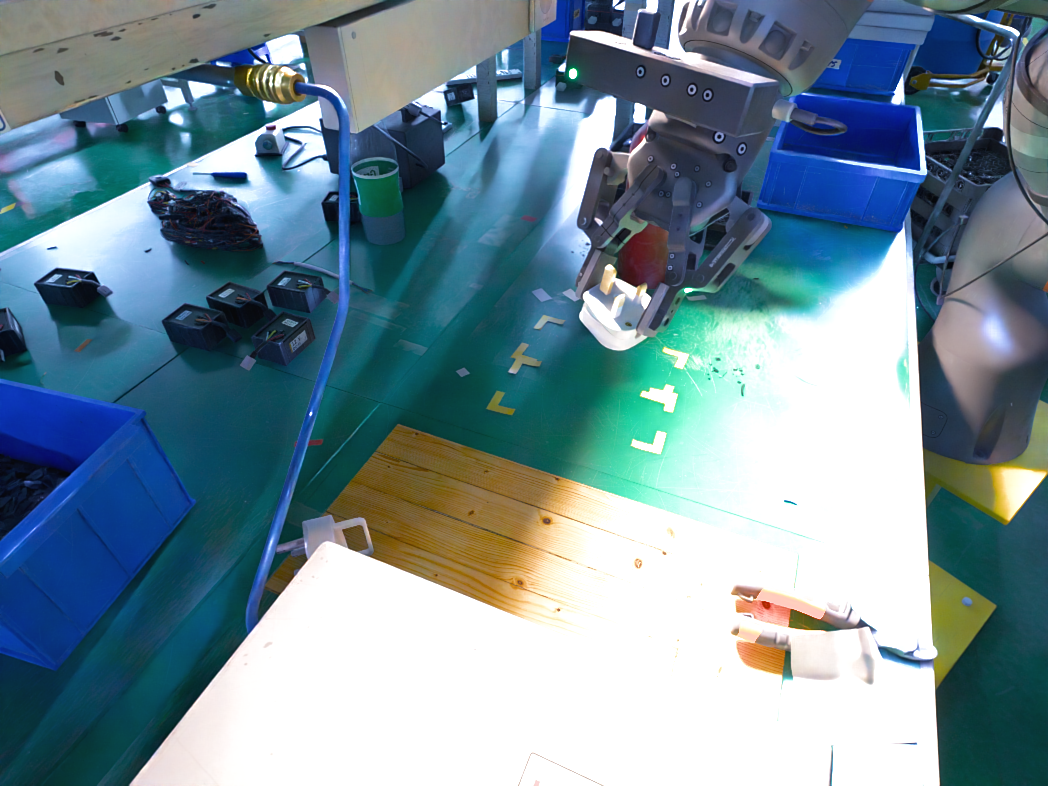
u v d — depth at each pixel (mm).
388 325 977
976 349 949
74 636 591
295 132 1590
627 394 858
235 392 861
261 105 4158
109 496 601
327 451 780
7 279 1073
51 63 345
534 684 322
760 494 730
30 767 518
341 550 381
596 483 742
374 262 1119
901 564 661
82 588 589
